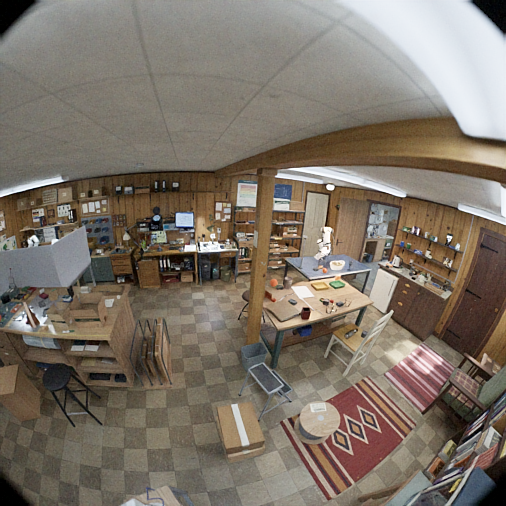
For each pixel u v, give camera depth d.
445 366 1.711
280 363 2.204
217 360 2.185
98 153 1.078
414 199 2.827
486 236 1.540
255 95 0.470
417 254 2.727
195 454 1.052
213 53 0.255
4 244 1.540
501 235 1.268
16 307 1.044
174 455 0.999
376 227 6.198
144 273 3.459
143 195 3.587
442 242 2.359
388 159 0.549
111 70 0.233
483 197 0.778
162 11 0.113
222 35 0.198
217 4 0.118
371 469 0.809
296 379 1.964
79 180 2.891
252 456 1.076
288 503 0.655
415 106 0.297
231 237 4.592
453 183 0.857
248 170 1.975
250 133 0.928
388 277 3.075
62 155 0.835
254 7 0.128
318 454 1.077
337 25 0.141
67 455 0.554
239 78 0.369
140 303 3.081
